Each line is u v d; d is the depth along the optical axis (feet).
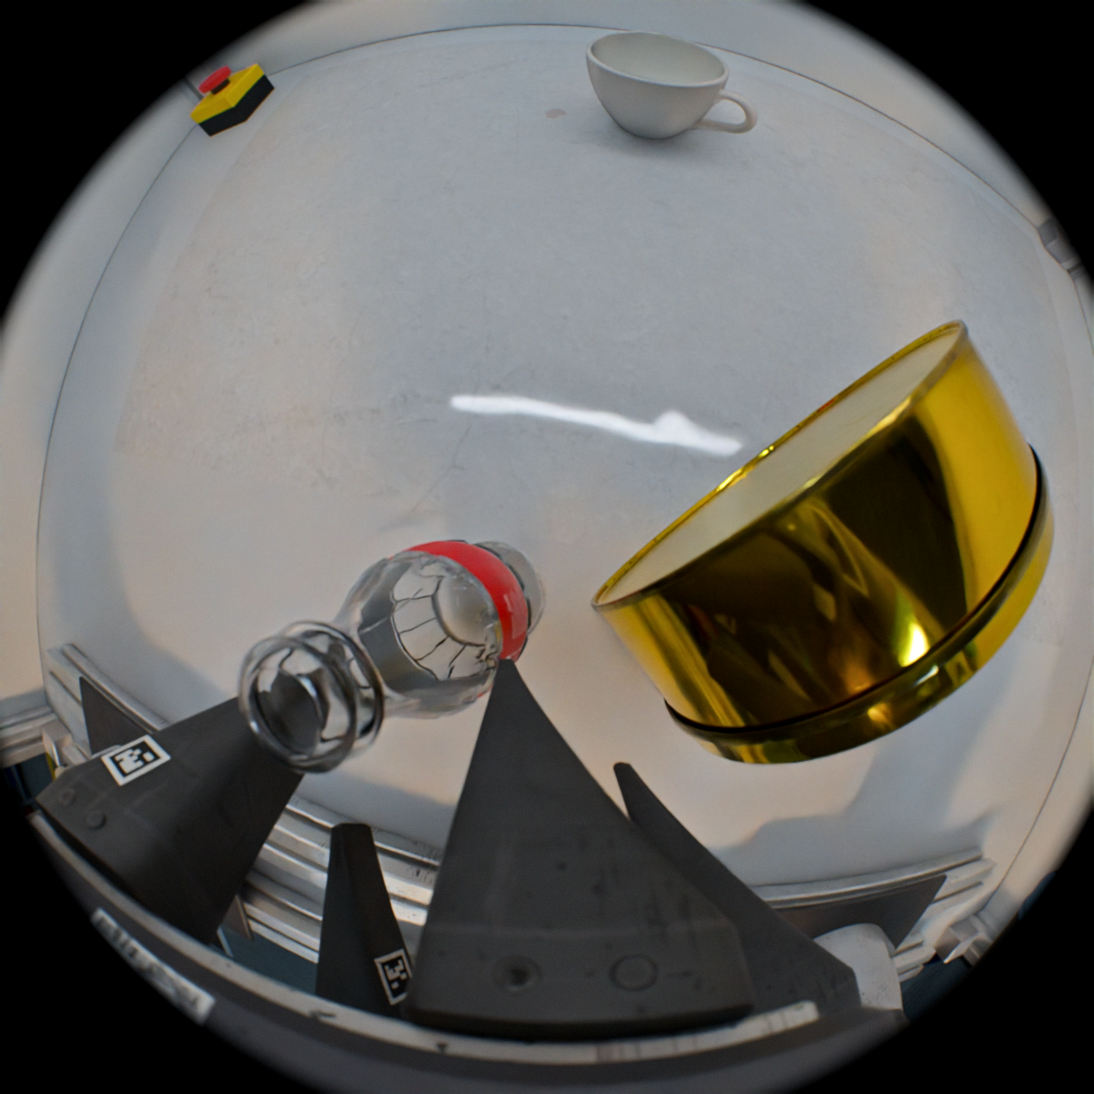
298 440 0.771
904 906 0.570
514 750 0.247
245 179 0.783
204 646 0.793
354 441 0.765
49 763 3.997
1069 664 0.680
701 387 0.735
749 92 0.711
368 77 0.763
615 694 0.751
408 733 0.769
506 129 0.746
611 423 0.744
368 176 0.762
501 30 0.745
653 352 0.739
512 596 0.443
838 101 0.696
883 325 0.712
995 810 0.698
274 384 0.774
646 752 0.749
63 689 0.699
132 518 0.804
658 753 0.748
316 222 0.769
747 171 0.721
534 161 0.744
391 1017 0.206
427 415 0.758
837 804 0.730
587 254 0.742
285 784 0.261
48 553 0.839
